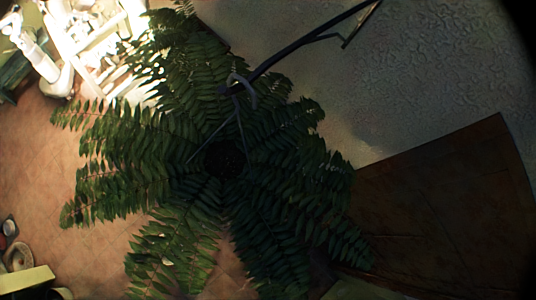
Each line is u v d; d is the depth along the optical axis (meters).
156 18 0.759
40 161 1.949
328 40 0.522
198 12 0.836
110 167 0.489
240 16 0.687
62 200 1.941
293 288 0.522
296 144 0.574
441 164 0.551
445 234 0.695
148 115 0.463
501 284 0.538
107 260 1.933
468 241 0.617
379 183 0.847
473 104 0.333
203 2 0.761
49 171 1.956
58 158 1.996
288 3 0.518
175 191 0.482
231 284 2.084
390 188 0.811
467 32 0.258
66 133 2.049
